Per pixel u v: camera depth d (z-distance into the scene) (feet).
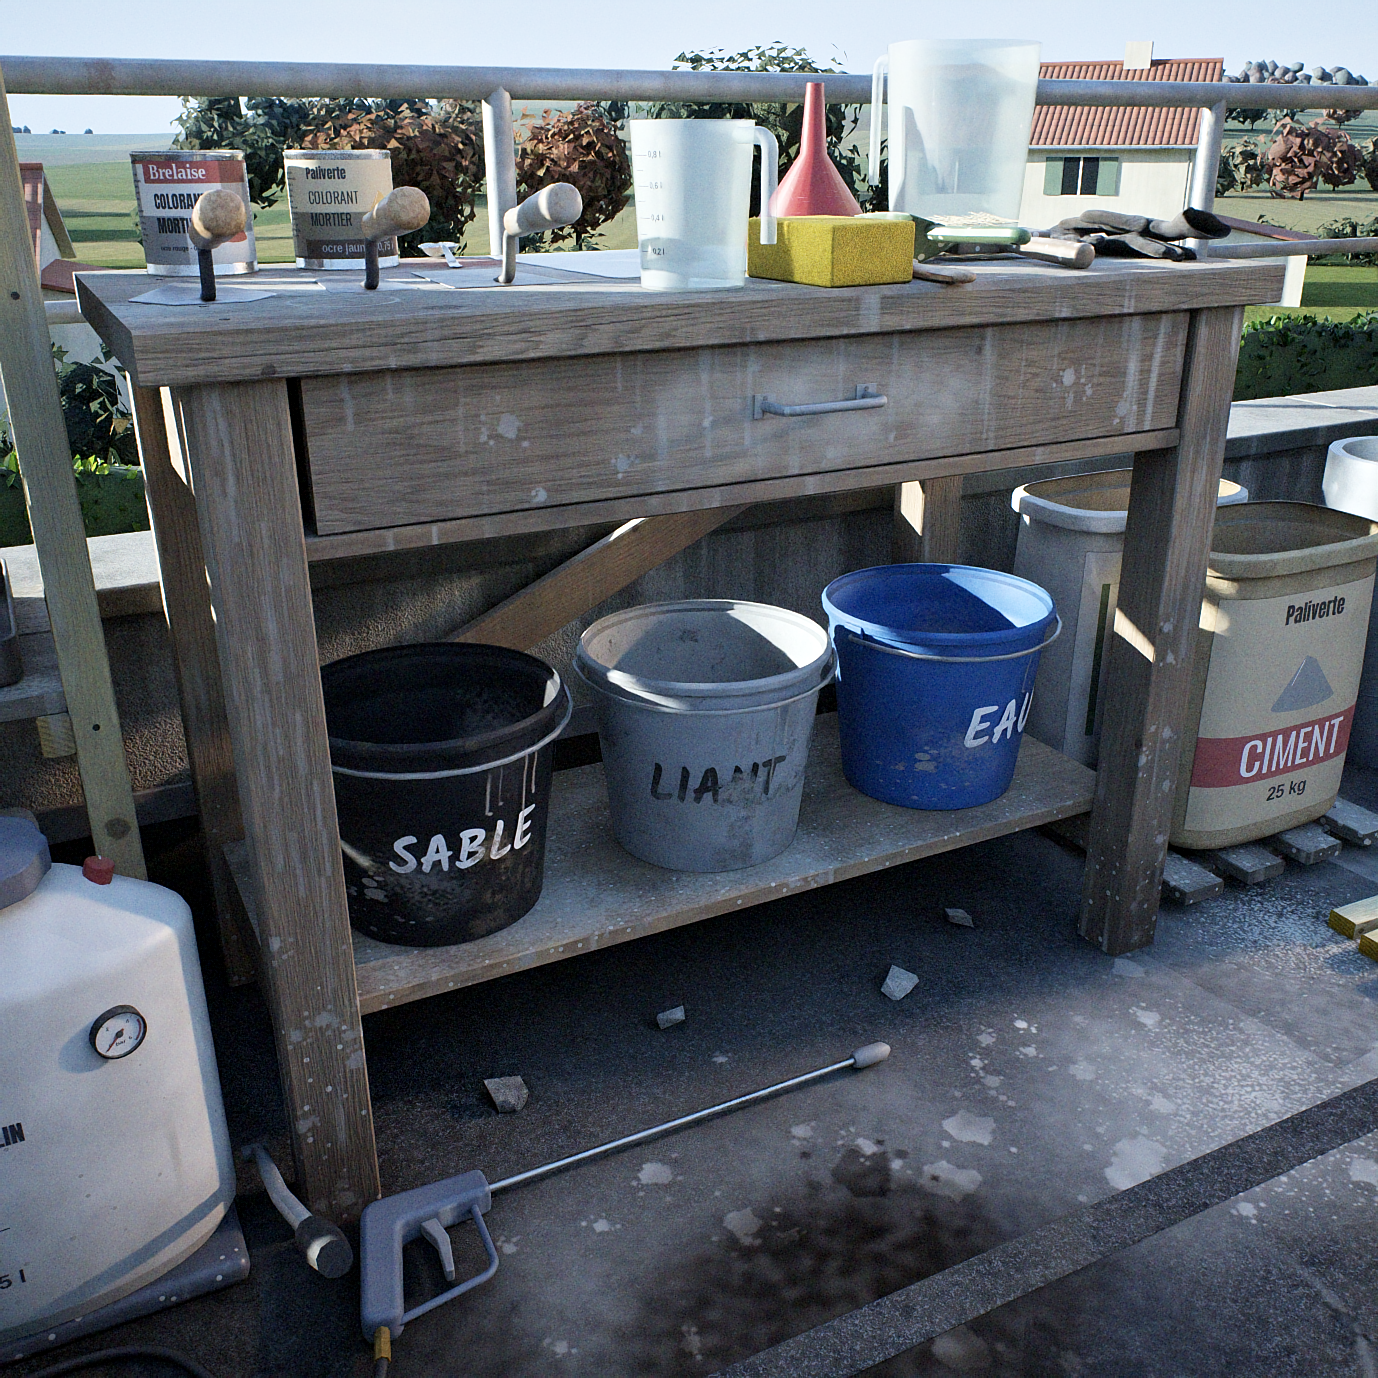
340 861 3.835
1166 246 4.826
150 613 5.186
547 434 3.704
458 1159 4.537
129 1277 3.842
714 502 4.030
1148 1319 3.911
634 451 3.844
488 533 3.728
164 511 4.735
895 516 6.495
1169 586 5.045
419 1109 4.773
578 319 3.578
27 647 4.270
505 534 3.753
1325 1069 4.961
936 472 4.379
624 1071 4.965
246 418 3.315
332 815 3.776
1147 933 5.695
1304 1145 4.575
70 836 5.326
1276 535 6.448
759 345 3.917
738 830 4.941
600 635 5.221
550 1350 3.816
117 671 5.227
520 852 4.572
